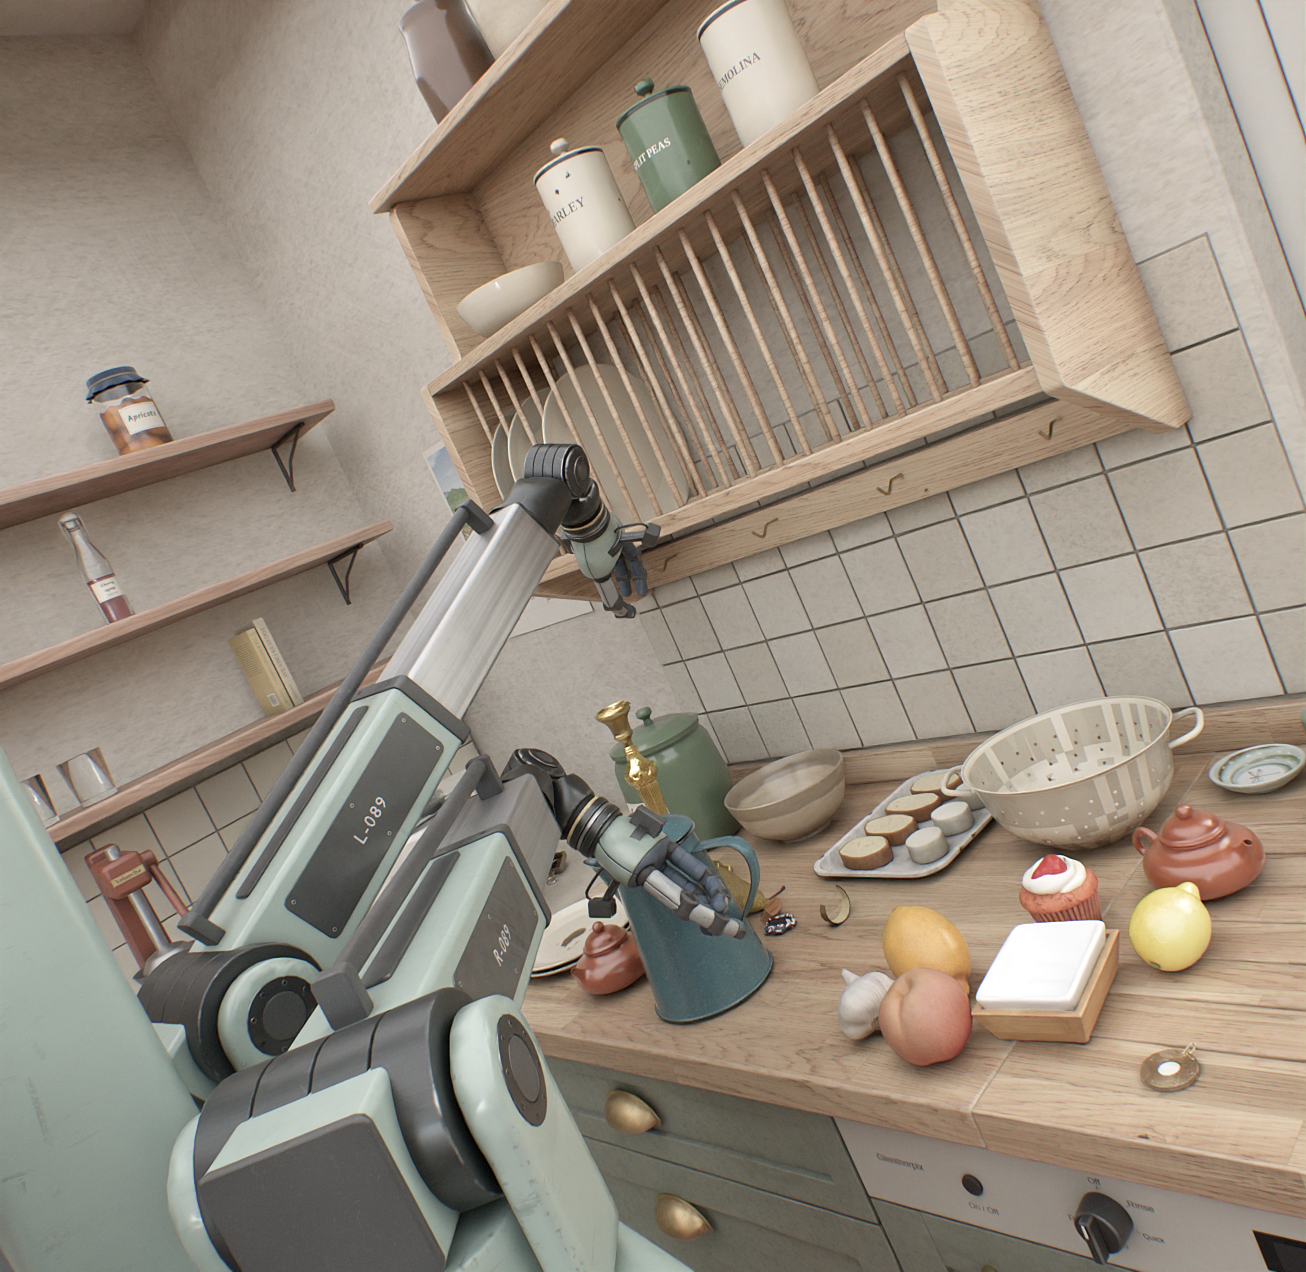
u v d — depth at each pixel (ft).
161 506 7.026
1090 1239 2.649
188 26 7.012
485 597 3.442
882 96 3.476
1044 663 4.583
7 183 6.790
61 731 6.410
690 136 4.167
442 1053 1.677
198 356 7.371
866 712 5.365
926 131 3.313
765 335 4.928
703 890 3.528
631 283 4.724
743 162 3.645
